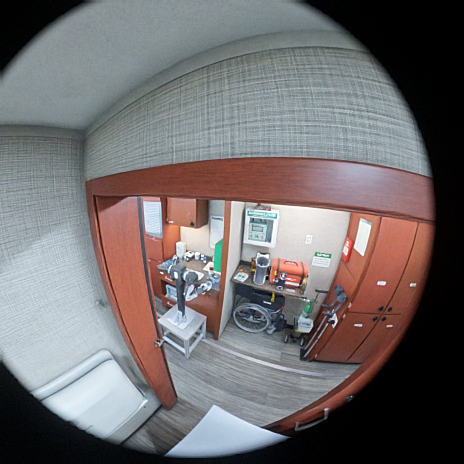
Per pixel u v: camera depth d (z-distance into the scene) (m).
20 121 0.161
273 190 0.112
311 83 0.079
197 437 0.245
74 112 0.216
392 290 0.536
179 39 0.099
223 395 0.878
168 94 0.158
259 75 0.101
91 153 0.302
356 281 0.791
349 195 0.079
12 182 0.188
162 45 0.107
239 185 0.126
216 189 0.139
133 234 0.422
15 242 0.203
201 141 0.149
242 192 0.126
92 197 0.307
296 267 1.299
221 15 0.065
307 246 1.415
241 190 0.126
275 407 0.634
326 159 0.084
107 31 0.070
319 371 0.850
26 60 0.051
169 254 2.183
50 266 0.280
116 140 0.233
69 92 0.151
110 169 0.257
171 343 1.452
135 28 0.076
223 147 0.138
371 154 0.067
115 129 0.231
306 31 0.057
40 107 0.154
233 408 0.722
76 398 0.185
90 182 0.299
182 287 1.404
